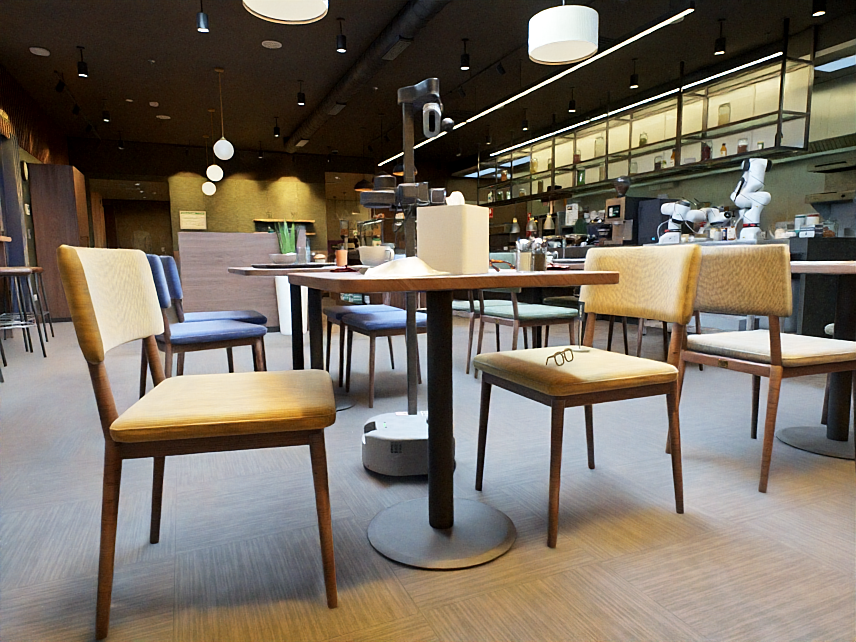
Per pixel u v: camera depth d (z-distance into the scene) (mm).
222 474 2053
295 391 1312
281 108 8188
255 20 5212
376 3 4889
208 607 1266
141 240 15381
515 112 8550
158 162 10514
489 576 1374
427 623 1200
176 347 2474
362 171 12084
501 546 1489
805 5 5075
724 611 1234
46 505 1815
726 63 6415
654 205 6251
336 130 9590
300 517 1700
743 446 2295
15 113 6777
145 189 13247
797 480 1946
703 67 6660
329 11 5036
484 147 11183
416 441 1944
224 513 1735
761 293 1797
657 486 1902
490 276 1223
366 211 18062
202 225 10913
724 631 1169
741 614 1223
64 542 1573
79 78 6819
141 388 2753
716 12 5176
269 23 5279
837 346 1905
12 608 1278
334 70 6582
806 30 5610
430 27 5401
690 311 1606
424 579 1364
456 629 1180
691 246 1605
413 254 2156
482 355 1810
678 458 1669
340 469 2086
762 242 4435
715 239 5653
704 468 2061
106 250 1347
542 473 2025
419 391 3307
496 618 1214
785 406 2898
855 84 6036
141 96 7559
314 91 7385
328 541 1236
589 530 1600
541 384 1483
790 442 2303
